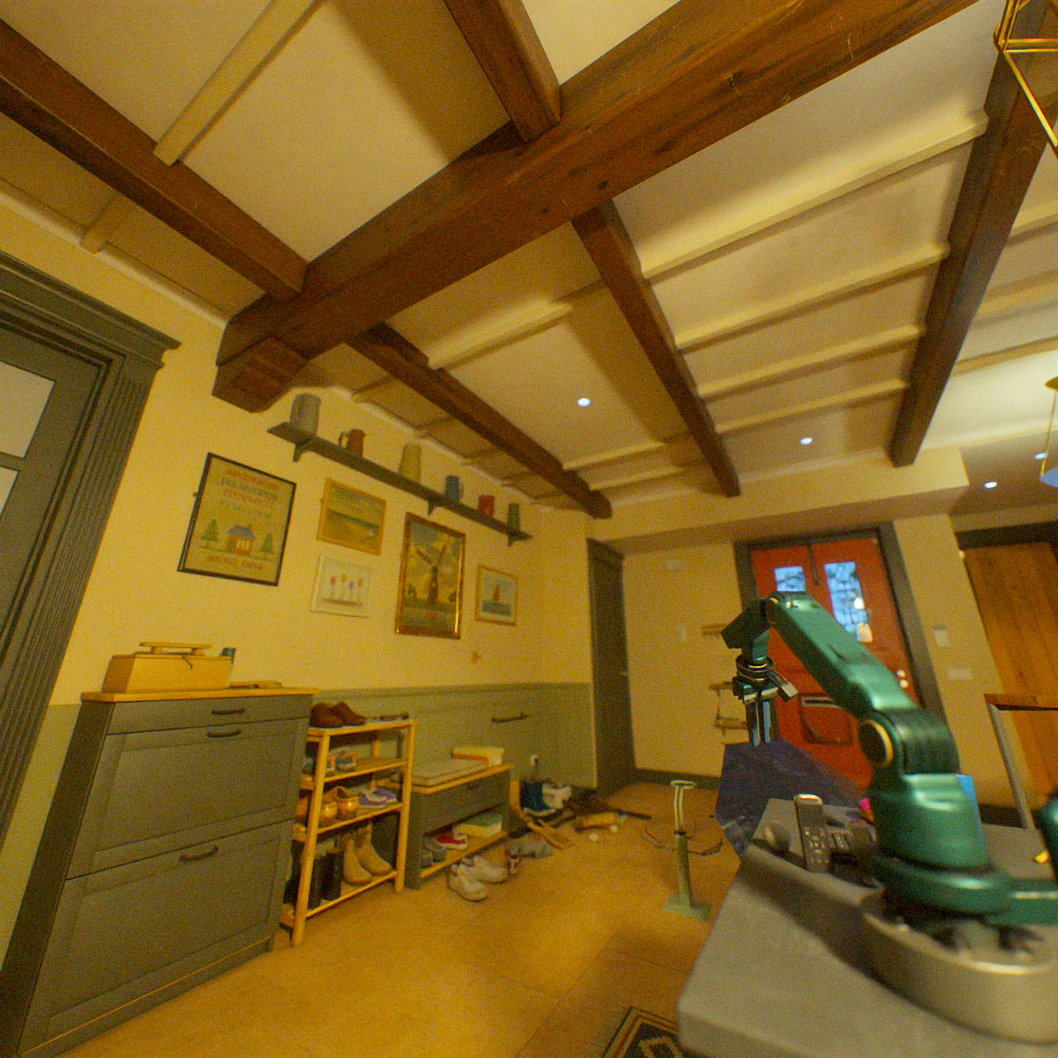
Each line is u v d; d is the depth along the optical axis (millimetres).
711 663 4778
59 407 1892
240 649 2222
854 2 1075
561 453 3916
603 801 3656
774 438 3664
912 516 4201
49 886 1449
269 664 2326
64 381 1919
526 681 4277
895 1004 413
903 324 2464
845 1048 365
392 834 2573
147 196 1612
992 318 2423
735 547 4956
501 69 1275
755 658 881
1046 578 4661
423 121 1557
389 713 2893
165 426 2112
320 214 1873
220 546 2213
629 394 3085
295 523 2577
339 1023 1486
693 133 1336
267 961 1805
